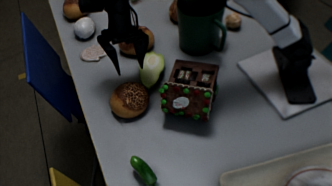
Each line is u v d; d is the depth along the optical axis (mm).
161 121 811
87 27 1049
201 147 740
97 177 1569
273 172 656
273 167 657
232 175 668
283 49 678
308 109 715
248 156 696
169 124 800
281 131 705
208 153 727
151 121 819
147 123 819
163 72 906
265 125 726
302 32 663
